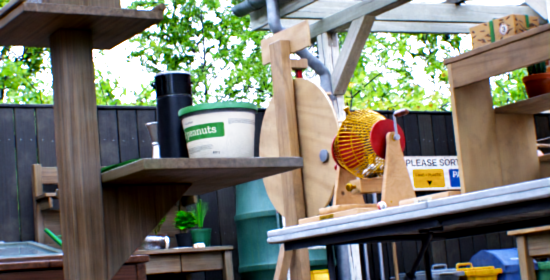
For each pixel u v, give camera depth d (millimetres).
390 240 4161
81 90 2038
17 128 6422
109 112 6732
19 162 6394
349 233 3724
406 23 7924
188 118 2051
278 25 6884
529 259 5910
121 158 6721
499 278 7559
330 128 4514
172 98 2159
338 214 3792
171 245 6681
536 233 5869
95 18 1994
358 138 4118
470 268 7392
